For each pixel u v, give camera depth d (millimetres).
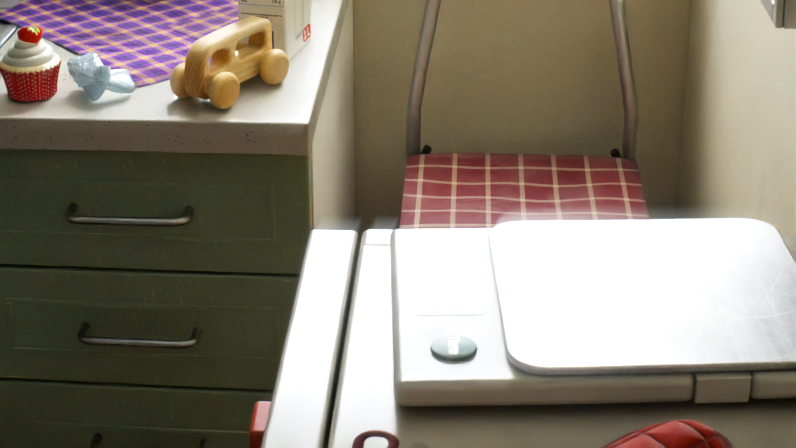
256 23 1627
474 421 669
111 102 1604
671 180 2185
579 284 738
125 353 1692
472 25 2117
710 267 751
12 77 1595
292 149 1555
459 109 2169
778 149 1474
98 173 1607
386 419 672
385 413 677
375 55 2147
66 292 1669
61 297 1672
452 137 2186
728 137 1766
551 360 672
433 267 767
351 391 694
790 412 668
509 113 2165
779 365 665
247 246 1627
